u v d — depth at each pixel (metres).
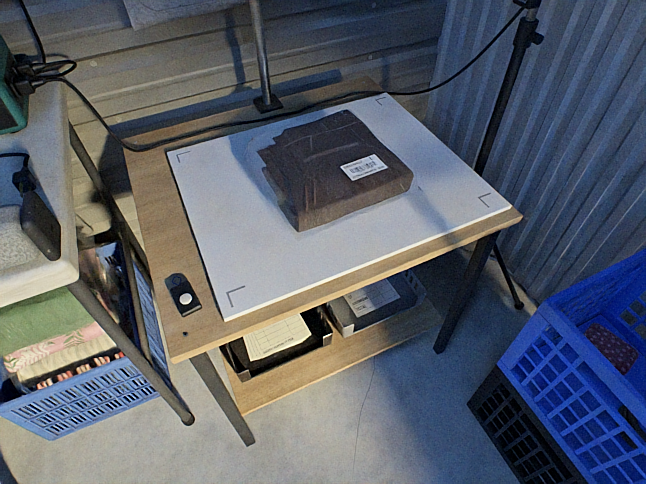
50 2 0.823
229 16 0.980
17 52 0.843
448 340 1.152
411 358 1.201
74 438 1.067
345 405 1.115
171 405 0.976
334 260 0.678
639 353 0.898
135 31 0.914
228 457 1.034
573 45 0.913
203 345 0.592
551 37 0.956
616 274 0.752
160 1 0.823
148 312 1.228
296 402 1.123
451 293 1.346
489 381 0.945
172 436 1.069
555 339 0.926
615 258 0.985
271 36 1.064
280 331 1.067
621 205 0.925
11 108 0.677
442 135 1.481
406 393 1.133
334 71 1.230
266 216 0.748
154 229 0.744
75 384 0.924
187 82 1.048
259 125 0.957
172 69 1.009
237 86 1.136
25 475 1.009
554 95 1.002
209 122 0.970
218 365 1.198
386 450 1.038
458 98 1.315
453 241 0.712
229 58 1.052
